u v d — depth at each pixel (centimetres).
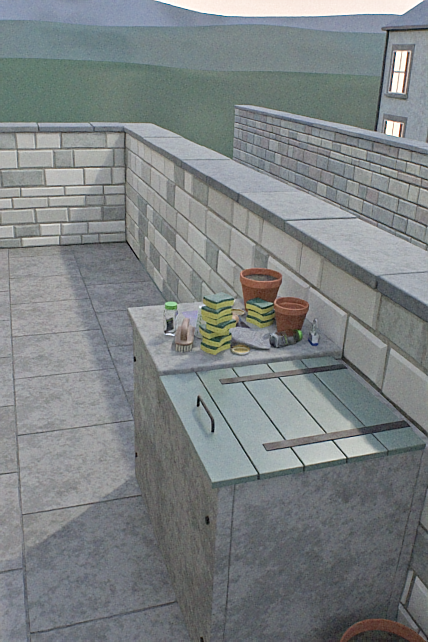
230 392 188.2
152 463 231.7
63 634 196.2
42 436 300.2
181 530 194.0
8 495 258.4
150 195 498.1
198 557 175.7
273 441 164.6
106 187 594.3
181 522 192.9
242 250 306.2
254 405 181.6
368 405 184.1
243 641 176.8
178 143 471.0
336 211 268.4
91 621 202.2
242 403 182.4
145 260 540.2
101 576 220.0
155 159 469.6
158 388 208.3
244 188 309.1
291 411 179.3
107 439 300.5
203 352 209.5
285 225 250.3
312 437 166.6
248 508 156.2
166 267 467.5
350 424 173.9
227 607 168.7
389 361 190.7
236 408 179.6
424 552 180.6
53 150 566.3
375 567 182.6
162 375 197.1
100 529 242.5
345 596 183.5
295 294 252.0
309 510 163.6
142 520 248.4
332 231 237.6
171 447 196.9
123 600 210.4
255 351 211.9
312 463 156.1
